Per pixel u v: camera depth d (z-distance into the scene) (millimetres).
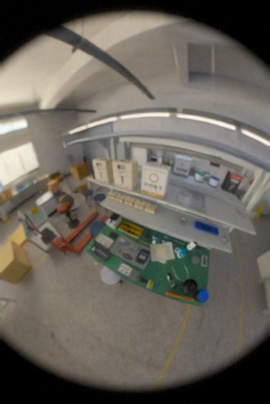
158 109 1331
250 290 575
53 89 1139
